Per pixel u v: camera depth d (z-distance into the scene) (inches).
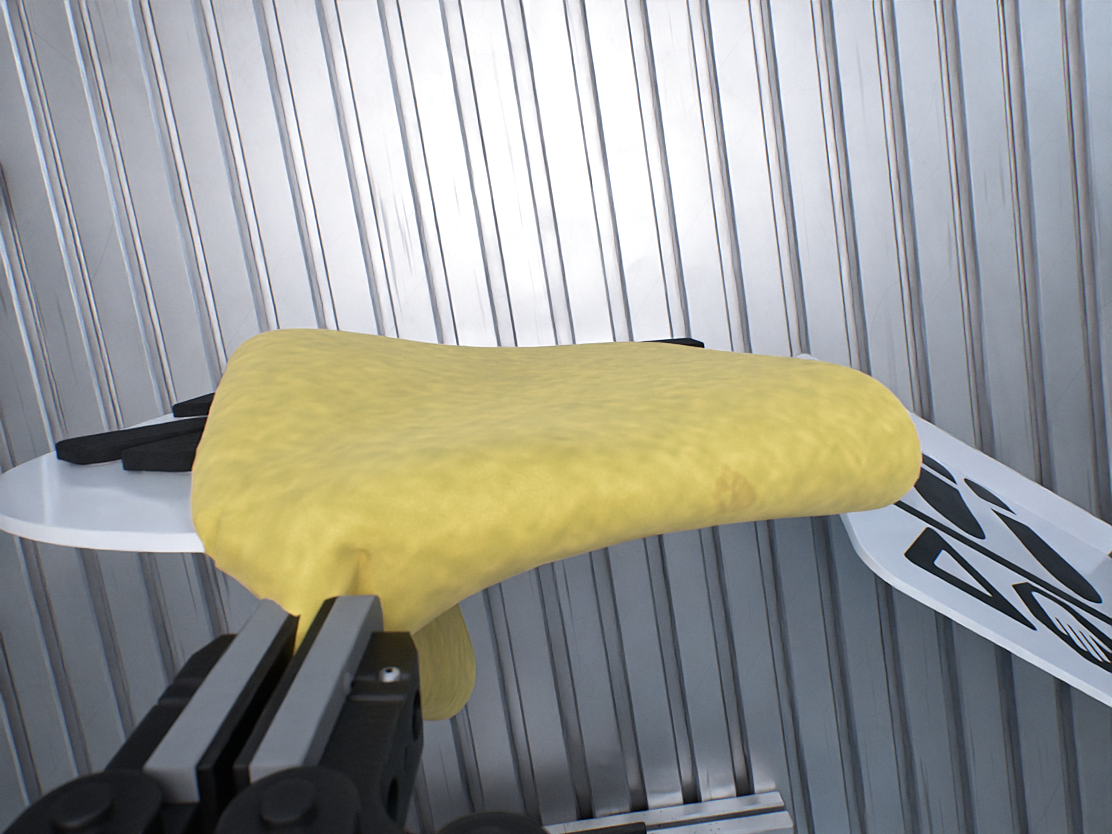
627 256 16.97
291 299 17.05
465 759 18.91
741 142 16.68
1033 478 17.62
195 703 3.54
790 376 6.77
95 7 16.29
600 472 5.01
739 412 5.95
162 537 4.91
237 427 5.70
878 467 6.19
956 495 15.03
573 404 6.36
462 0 16.30
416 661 4.13
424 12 16.32
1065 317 17.17
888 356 17.26
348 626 4.12
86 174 16.71
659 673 18.16
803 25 16.39
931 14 16.37
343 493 4.70
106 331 17.12
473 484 4.80
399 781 3.67
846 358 17.26
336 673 3.73
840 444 5.99
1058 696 18.77
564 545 4.96
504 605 17.95
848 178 16.81
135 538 4.97
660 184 17.24
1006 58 16.94
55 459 7.96
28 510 5.81
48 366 17.69
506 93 16.53
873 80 16.53
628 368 7.92
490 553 4.76
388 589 4.69
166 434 7.71
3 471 17.60
